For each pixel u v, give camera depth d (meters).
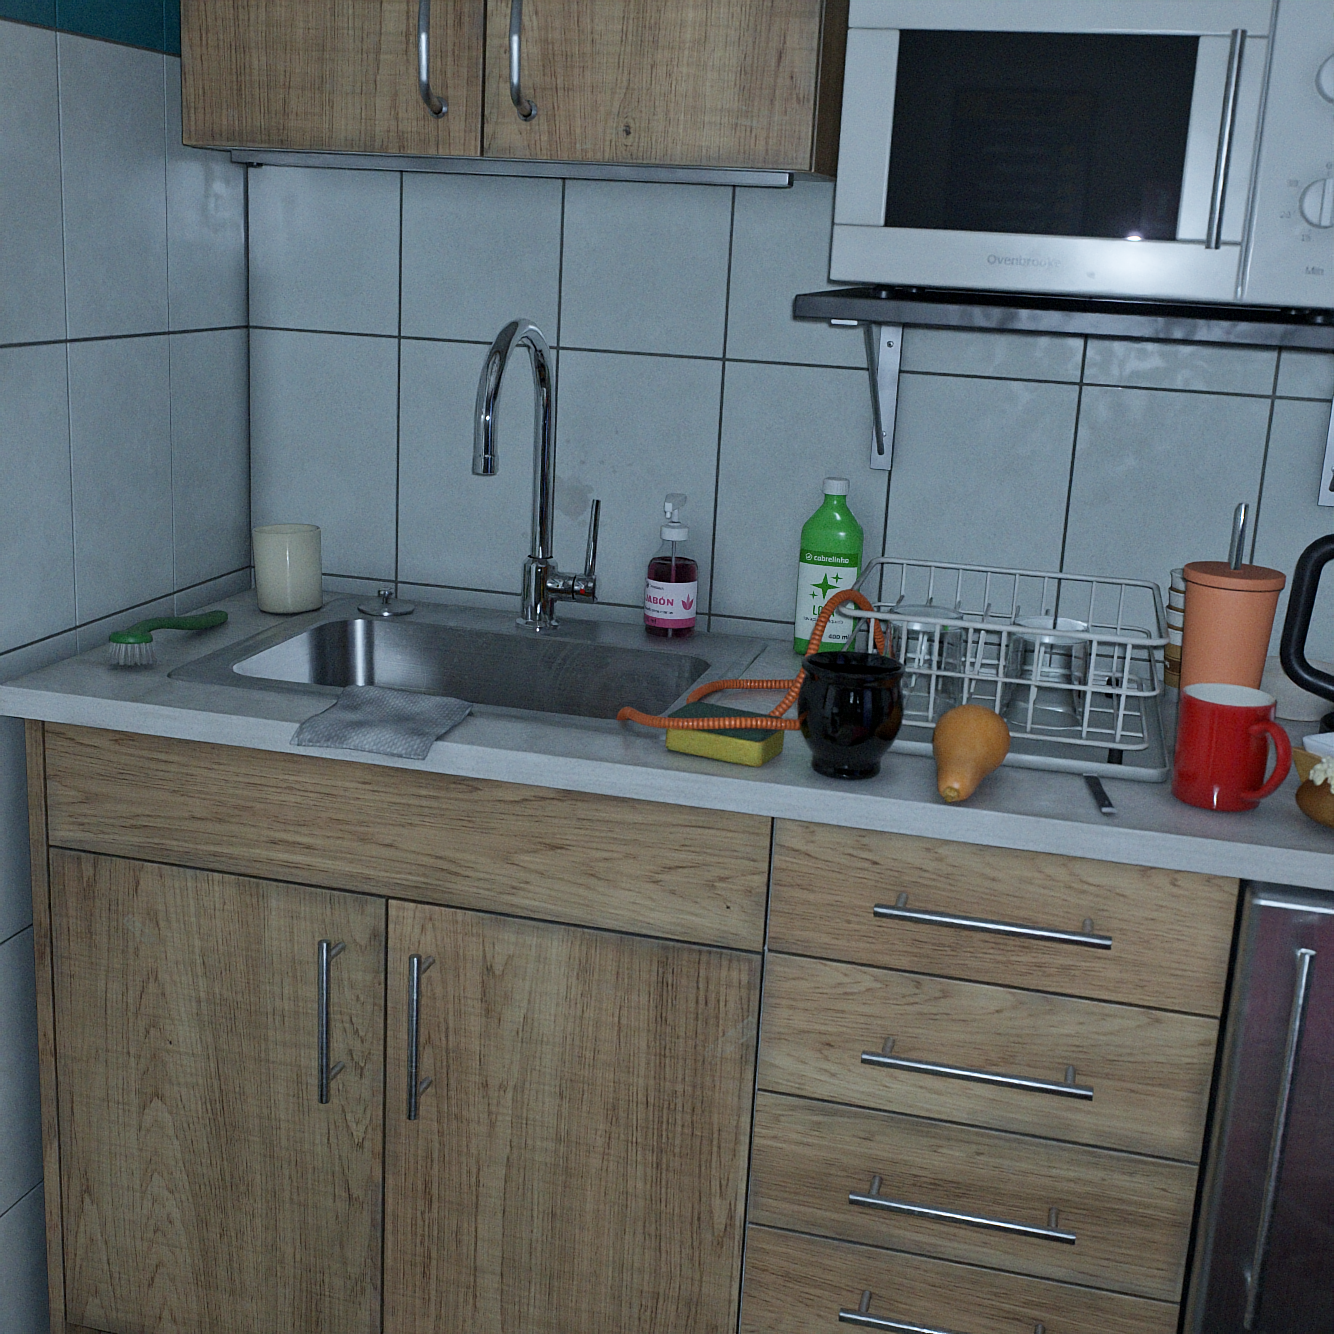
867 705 1.475
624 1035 1.627
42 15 1.659
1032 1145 1.547
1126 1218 1.540
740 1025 1.594
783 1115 1.604
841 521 1.911
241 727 1.612
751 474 1.996
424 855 1.639
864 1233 1.610
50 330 1.726
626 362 2.004
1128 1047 1.504
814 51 1.602
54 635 1.795
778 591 2.019
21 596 1.727
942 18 1.454
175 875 1.715
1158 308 1.668
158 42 1.858
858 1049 1.569
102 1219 1.836
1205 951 1.467
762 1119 1.610
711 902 1.574
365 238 2.051
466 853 1.627
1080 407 1.886
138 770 1.699
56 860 1.748
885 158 1.491
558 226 1.988
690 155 1.653
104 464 1.846
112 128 1.792
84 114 1.742
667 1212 1.658
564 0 1.650
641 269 1.975
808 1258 1.631
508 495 2.078
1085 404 1.884
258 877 1.697
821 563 1.921
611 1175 1.665
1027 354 1.887
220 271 2.039
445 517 2.105
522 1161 1.687
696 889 1.575
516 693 1.995
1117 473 1.891
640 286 1.980
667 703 1.951
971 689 1.725
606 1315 1.702
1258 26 1.395
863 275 1.518
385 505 2.122
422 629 2.012
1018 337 1.886
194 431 2.021
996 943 1.513
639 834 1.577
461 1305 1.743
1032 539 1.931
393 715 1.617
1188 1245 1.585
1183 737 1.483
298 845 1.671
